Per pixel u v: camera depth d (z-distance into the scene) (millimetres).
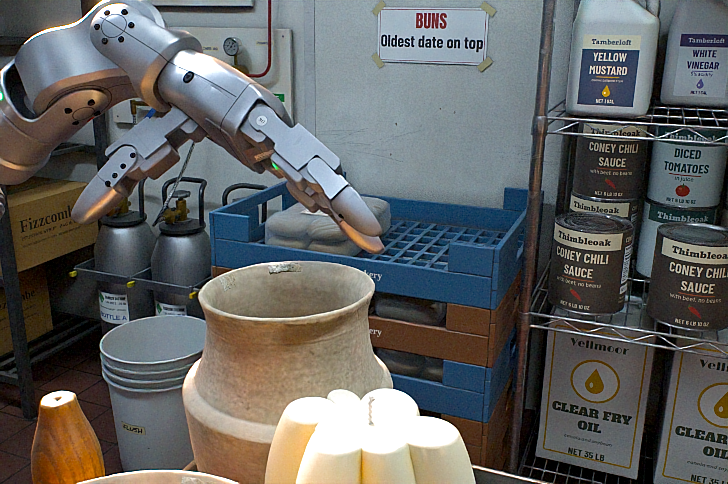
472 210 1934
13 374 2198
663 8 1669
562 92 1805
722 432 1590
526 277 1449
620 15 1298
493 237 1862
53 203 2227
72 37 461
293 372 353
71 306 2670
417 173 2010
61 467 264
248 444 351
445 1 1853
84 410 2269
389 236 1894
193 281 2154
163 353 2090
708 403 1584
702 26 1490
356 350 372
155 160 457
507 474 453
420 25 1891
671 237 1383
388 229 1959
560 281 1485
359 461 276
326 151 418
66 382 2440
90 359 2604
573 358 1676
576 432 1723
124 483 229
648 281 1674
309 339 351
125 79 467
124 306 2256
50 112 466
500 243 1416
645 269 1680
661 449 1652
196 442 377
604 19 1308
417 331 1497
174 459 1902
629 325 1607
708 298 1373
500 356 1537
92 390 2390
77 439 267
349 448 276
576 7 1707
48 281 2680
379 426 291
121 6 461
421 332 1494
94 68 458
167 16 2177
